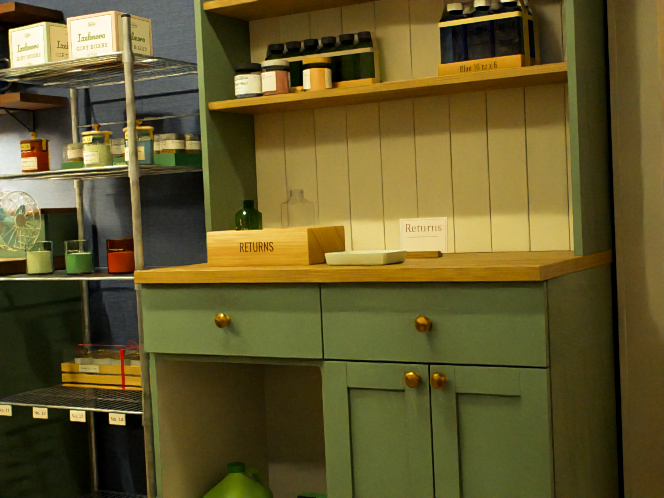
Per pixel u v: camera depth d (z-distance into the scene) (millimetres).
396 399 2139
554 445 1994
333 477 2217
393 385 2132
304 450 2826
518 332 1991
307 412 2814
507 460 2026
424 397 2099
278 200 2830
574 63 2181
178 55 3011
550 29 2427
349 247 2728
